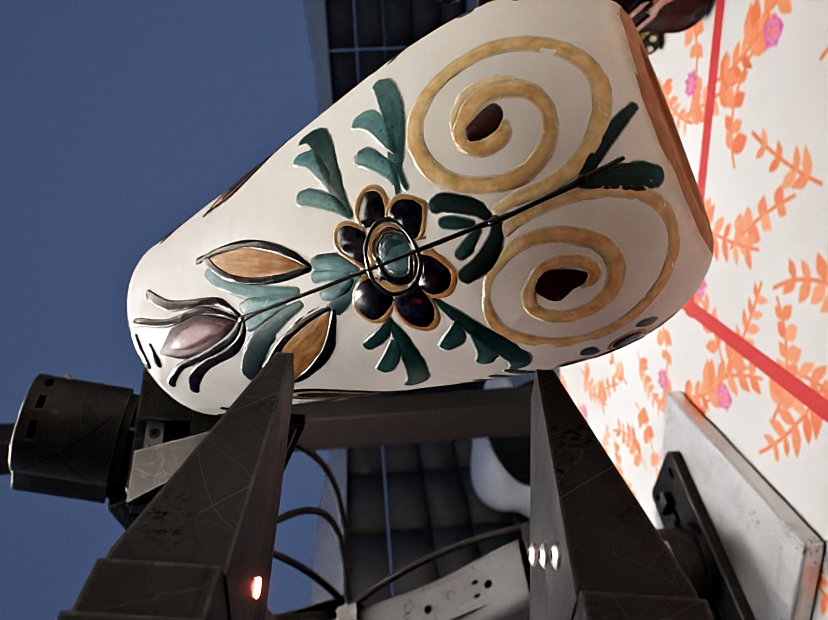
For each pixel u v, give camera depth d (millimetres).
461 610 592
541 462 187
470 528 3312
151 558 144
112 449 422
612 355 859
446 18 4966
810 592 482
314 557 3205
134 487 330
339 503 654
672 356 688
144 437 378
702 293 618
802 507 493
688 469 635
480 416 1726
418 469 3798
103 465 423
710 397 616
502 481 2856
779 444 515
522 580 576
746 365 553
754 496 527
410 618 614
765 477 537
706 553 578
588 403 969
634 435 803
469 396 1766
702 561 579
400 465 3786
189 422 382
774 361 514
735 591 552
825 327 455
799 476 494
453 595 605
